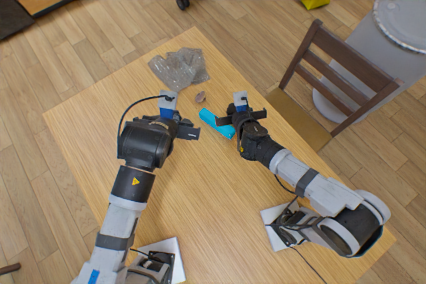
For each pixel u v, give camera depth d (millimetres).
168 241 736
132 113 919
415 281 1335
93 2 2205
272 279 704
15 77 1909
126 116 914
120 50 1987
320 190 380
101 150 865
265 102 924
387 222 1451
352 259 719
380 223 347
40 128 1736
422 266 1361
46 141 1696
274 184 808
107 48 1998
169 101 448
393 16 1079
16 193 1563
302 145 857
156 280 531
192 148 861
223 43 1990
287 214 701
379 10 1112
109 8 2172
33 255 1425
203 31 2043
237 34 2023
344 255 363
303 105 1760
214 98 935
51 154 1659
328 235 367
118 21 2109
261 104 921
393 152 1614
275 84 1831
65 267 1396
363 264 714
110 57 1962
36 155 1659
